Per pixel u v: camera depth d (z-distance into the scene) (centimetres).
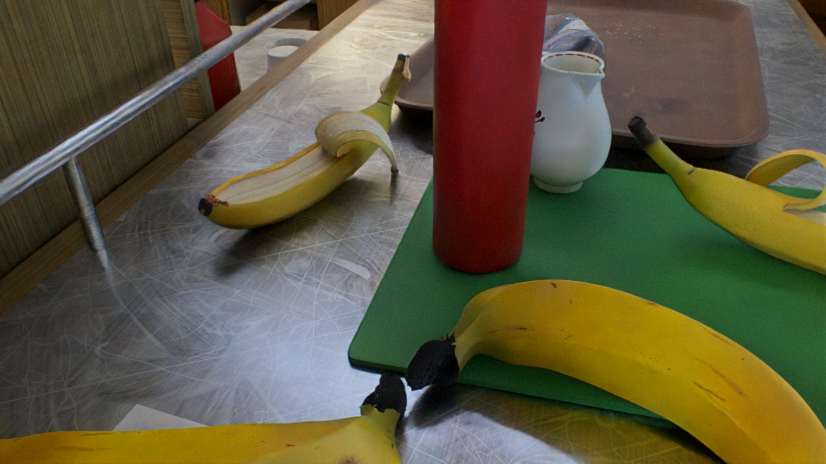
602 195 45.9
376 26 81.2
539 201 45.4
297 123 57.8
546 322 30.1
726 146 48.2
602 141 43.3
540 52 32.9
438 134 35.3
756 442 25.5
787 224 37.3
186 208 46.2
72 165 38.9
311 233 43.3
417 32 78.9
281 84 65.6
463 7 30.6
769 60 68.8
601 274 38.4
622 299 29.8
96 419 30.7
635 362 28.1
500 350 31.4
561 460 28.4
